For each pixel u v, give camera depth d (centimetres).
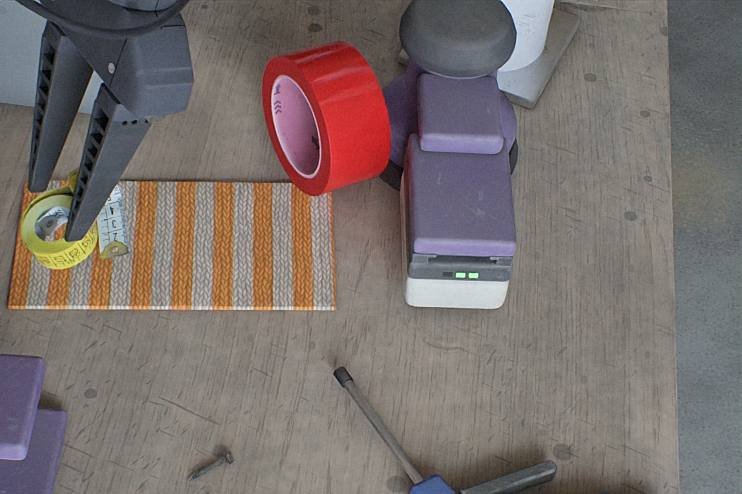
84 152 88.1
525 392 105.7
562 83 126.4
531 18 121.5
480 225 103.0
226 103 122.0
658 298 112.1
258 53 126.1
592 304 111.3
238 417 102.6
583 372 107.2
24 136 118.1
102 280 108.9
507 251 102.6
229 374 104.9
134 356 105.3
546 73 125.6
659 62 129.0
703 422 214.8
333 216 115.0
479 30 108.6
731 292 230.8
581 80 126.8
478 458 101.9
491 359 107.3
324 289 109.9
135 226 112.4
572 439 103.4
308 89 108.6
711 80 261.5
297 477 99.9
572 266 113.5
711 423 214.8
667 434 104.3
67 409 102.0
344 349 107.0
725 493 207.4
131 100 82.3
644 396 106.2
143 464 99.7
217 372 104.9
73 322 106.8
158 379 104.2
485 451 102.3
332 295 109.6
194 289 109.0
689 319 226.8
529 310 110.5
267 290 109.4
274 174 117.4
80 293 108.0
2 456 89.5
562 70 127.5
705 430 213.9
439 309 109.9
